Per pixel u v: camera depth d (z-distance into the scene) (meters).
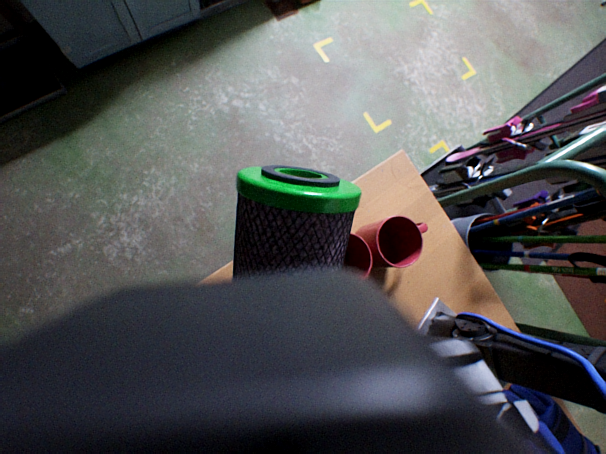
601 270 0.445
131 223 1.118
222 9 1.321
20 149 1.069
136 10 1.012
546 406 0.489
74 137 1.117
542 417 0.480
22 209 1.042
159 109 1.204
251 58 1.325
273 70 1.339
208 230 1.176
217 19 1.319
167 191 1.164
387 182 0.519
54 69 1.137
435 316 0.486
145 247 1.117
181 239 1.149
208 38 1.296
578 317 1.509
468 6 1.676
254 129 1.277
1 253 1.007
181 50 1.261
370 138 1.391
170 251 1.134
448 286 0.515
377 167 0.519
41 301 1.013
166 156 1.183
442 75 1.547
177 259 1.135
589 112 0.742
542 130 0.867
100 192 1.110
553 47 1.789
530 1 1.811
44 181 1.072
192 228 1.164
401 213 0.515
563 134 1.680
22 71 1.099
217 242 1.177
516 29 1.737
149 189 1.150
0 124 1.063
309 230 0.122
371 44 1.478
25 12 1.097
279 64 1.350
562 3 1.884
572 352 0.258
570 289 1.519
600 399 0.242
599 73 1.849
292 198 0.114
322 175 0.148
